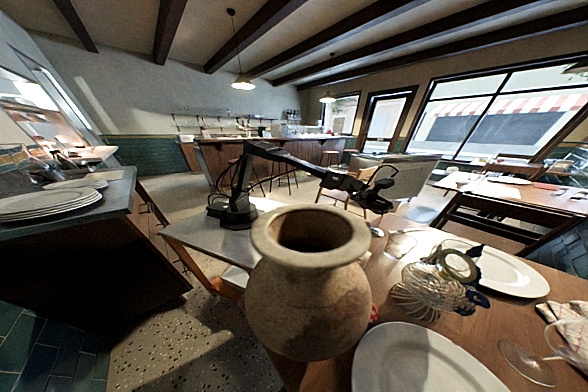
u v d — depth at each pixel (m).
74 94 2.545
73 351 0.621
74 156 1.251
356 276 0.248
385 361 0.285
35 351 0.521
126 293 0.745
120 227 0.598
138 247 0.672
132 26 2.022
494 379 0.260
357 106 4.048
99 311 0.713
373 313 0.325
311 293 0.203
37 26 2.043
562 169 1.747
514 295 0.395
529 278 0.444
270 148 0.464
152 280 0.790
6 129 0.904
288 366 0.284
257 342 0.811
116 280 0.688
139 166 3.460
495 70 2.411
